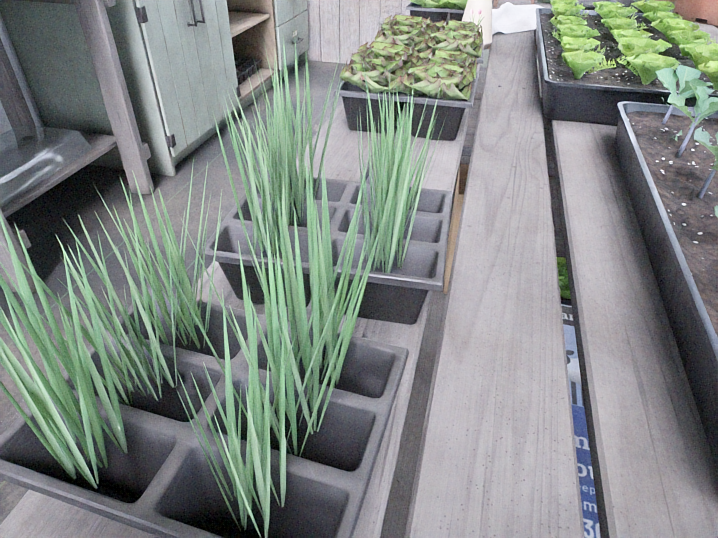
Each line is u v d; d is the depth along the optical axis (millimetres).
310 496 238
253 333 191
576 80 741
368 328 394
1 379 1299
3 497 1052
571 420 330
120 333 264
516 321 402
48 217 1920
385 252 359
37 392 217
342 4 3337
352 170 610
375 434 250
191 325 299
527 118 748
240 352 293
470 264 461
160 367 278
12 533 270
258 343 300
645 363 368
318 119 2729
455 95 628
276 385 256
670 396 344
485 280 443
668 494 289
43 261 1700
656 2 1028
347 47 3494
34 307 217
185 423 255
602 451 312
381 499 285
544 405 337
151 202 2015
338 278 370
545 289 434
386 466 302
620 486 293
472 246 484
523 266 460
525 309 413
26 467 258
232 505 261
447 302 421
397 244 364
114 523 274
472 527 273
